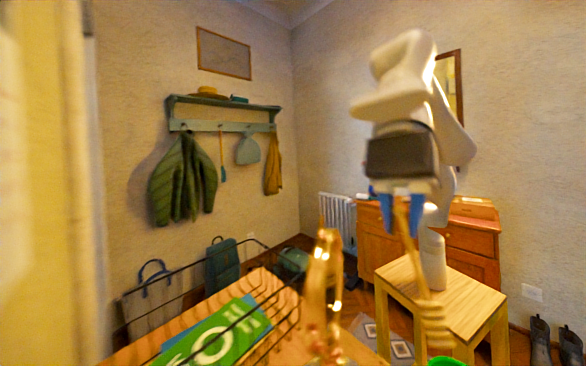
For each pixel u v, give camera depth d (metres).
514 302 1.266
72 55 0.417
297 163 2.702
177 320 0.486
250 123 2.081
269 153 2.187
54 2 0.392
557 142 1.119
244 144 1.962
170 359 0.385
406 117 0.226
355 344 0.409
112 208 1.363
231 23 2.062
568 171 1.096
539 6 1.147
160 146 1.576
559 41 1.101
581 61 1.052
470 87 1.379
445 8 1.463
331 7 2.197
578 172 1.073
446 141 0.430
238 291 0.574
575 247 1.089
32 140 0.246
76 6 0.428
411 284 0.770
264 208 2.291
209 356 0.387
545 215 1.161
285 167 2.551
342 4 2.094
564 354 1.040
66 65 0.410
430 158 0.194
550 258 1.154
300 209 2.694
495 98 1.292
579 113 1.063
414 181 0.206
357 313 1.438
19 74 0.220
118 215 1.384
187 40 1.747
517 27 1.211
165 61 1.620
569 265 1.106
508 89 1.248
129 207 1.428
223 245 1.714
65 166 0.405
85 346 0.417
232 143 2.026
